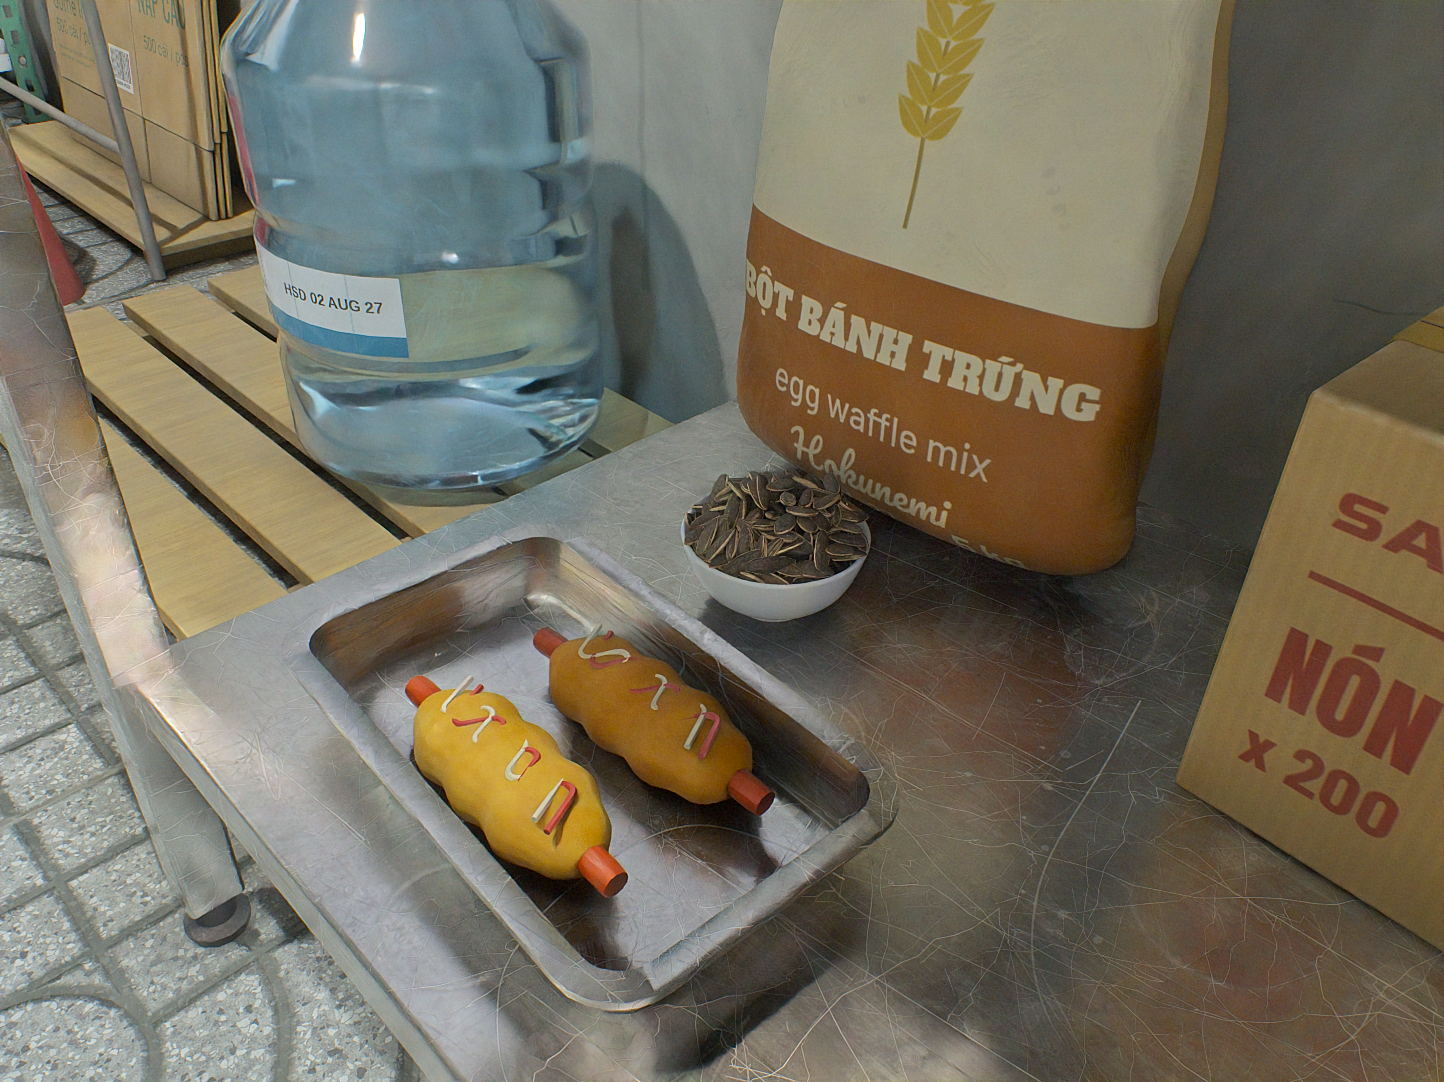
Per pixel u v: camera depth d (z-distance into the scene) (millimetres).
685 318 1064
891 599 632
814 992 430
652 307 1093
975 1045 414
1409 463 394
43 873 709
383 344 849
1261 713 475
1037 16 504
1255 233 666
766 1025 419
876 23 552
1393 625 419
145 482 954
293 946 671
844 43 564
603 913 455
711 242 999
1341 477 414
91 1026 626
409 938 445
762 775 516
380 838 485
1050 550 594
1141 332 525
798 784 502
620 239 1088
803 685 572
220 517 1035
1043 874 479
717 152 953
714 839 488
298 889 466
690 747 479
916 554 668
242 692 557
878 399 609
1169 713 562
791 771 503
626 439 1034
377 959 437
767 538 579
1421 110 584
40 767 781
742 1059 408
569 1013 421
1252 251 671
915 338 584
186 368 1274
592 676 516
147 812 612
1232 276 685
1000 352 558
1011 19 512
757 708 511
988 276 547
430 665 574
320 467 1110
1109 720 557
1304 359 673
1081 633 611
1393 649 422
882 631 608
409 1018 418
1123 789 520
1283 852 492
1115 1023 423
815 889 469
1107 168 500
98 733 809
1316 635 444
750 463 748
